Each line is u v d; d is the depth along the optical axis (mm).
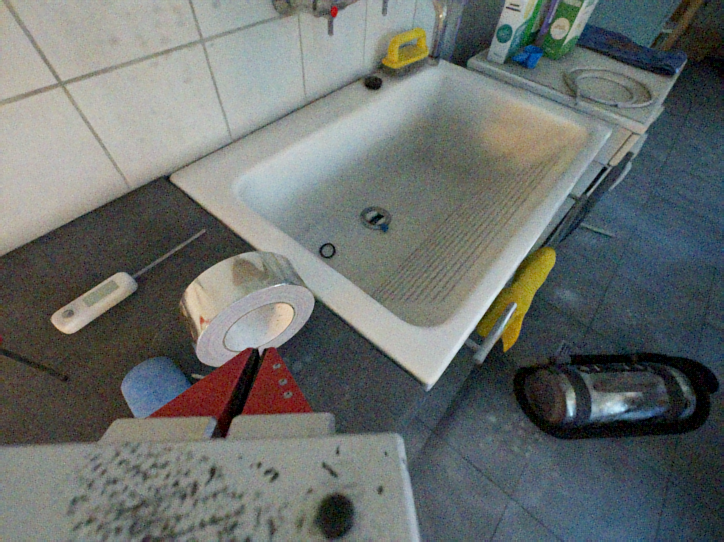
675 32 2316
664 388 1047
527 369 1182
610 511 1071
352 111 732
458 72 872
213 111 580
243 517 53
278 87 656
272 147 636
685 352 1420
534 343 1400
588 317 1492
